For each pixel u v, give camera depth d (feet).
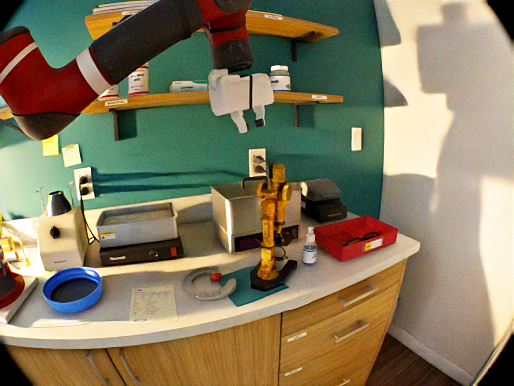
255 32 3.186
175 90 2.685
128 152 3.013
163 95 2.449
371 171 4.666
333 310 2.268
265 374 2.135
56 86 1.031
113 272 2.184
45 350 1.250
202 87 2.809
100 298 1.774
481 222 2.872
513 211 2.295
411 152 4.114
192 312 1.734
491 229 2.687
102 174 2.926
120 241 2.342
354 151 4.397
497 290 2.457
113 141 2.908
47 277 1.912
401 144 4.302
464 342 2.882
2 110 2.076
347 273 2.149
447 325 3.335
